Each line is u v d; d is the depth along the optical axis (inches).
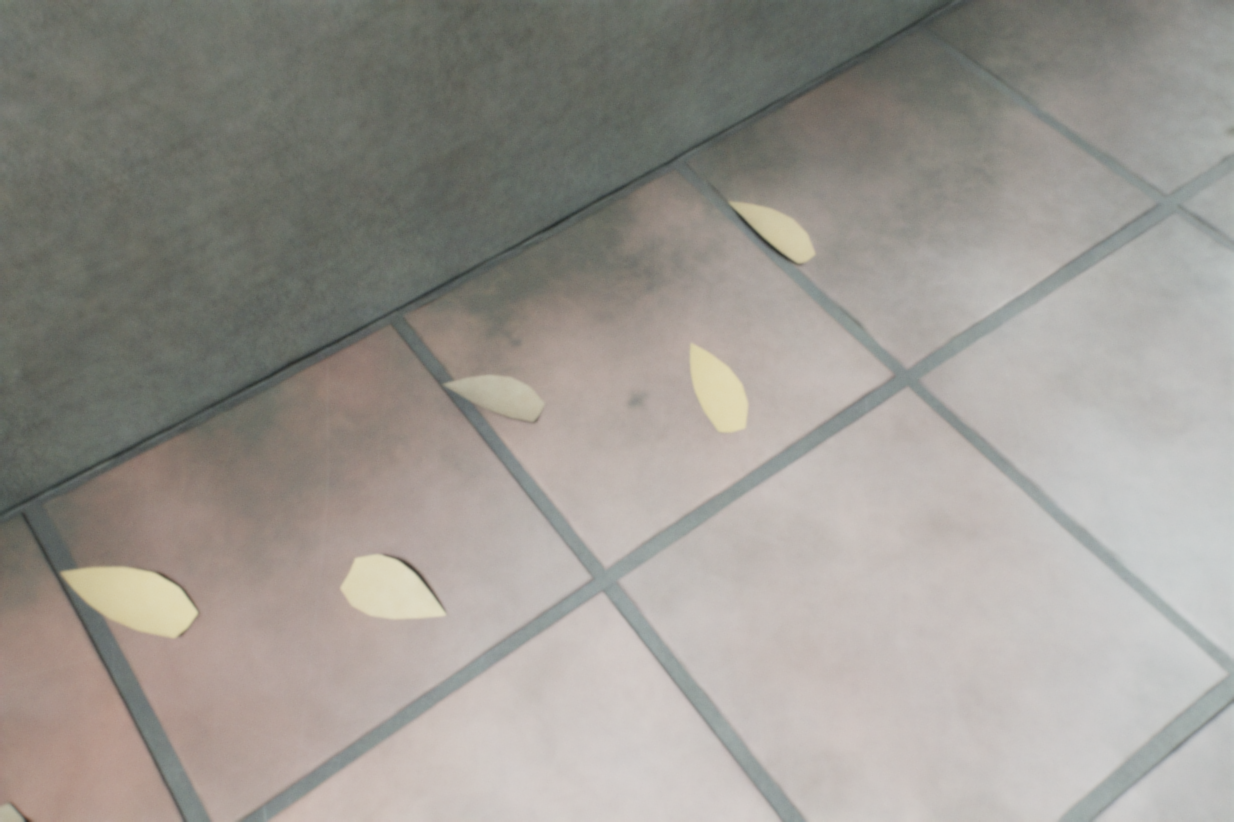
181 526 16.58
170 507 16.75
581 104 17.98
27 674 15.42
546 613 15.88
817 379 17.96
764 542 16.40
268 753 14.80
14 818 14.40
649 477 16.99
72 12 12.17
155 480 16.99
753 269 19.20
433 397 17.79
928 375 17.98
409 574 15.82
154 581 15.94
